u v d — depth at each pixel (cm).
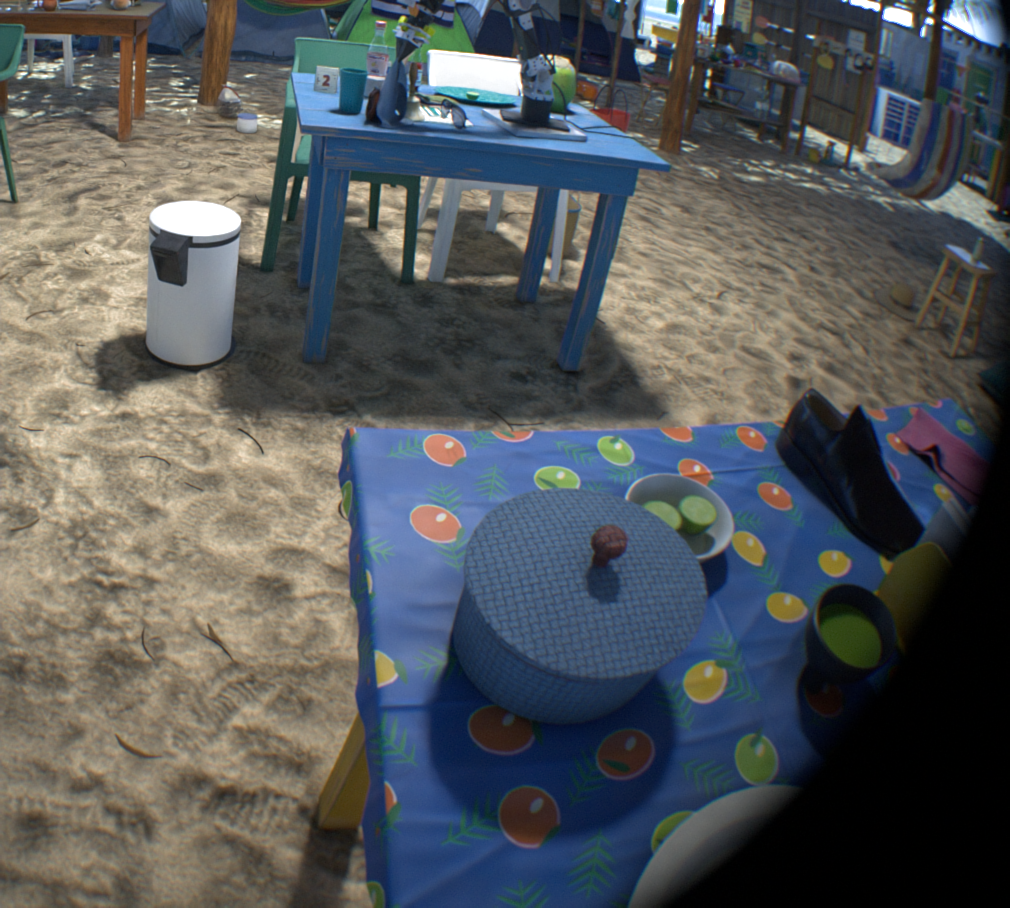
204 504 166.9
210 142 447.3
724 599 47.3
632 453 68.9
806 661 37.6
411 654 47.5
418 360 230.4
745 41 771.3
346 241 317.5
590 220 357.8
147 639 128.3
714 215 381.9
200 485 173.1
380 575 55.5
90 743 104.4
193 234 205.1
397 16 734.0
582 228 346.4
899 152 732.4
